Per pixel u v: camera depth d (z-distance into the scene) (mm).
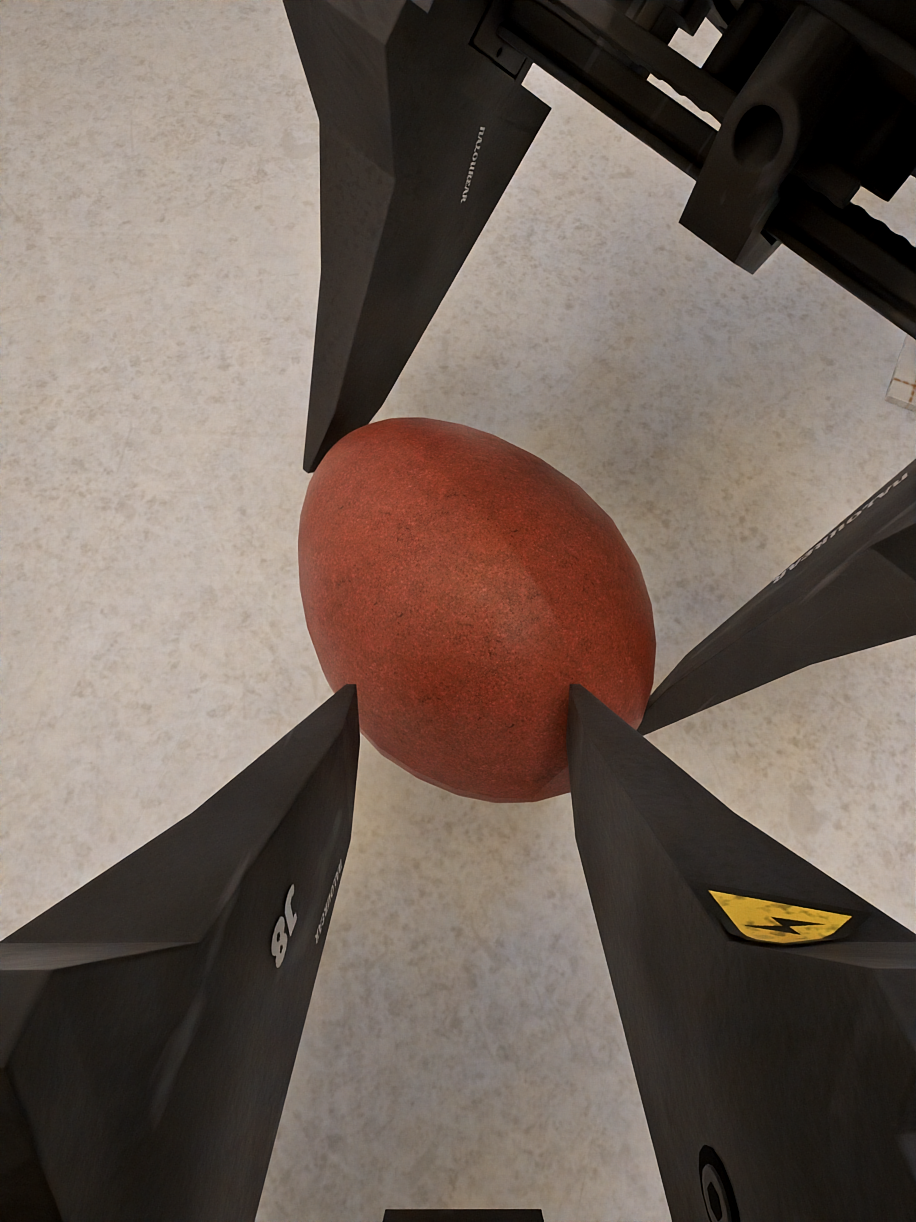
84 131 325
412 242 150
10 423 277
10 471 270
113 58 340
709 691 145
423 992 217
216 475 271
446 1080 210
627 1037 100
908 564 120
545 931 223
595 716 113
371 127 130
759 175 110
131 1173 62
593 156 326
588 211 316
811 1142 59
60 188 314
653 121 129
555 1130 207
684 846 84
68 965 53
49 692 244
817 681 250
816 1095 58
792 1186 62
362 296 147
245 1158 85
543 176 322
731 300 302
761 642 137
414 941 222
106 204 312
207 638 251
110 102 331
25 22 346
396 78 121
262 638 252
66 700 243
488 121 150
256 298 298
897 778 240
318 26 122
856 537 136
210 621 253
